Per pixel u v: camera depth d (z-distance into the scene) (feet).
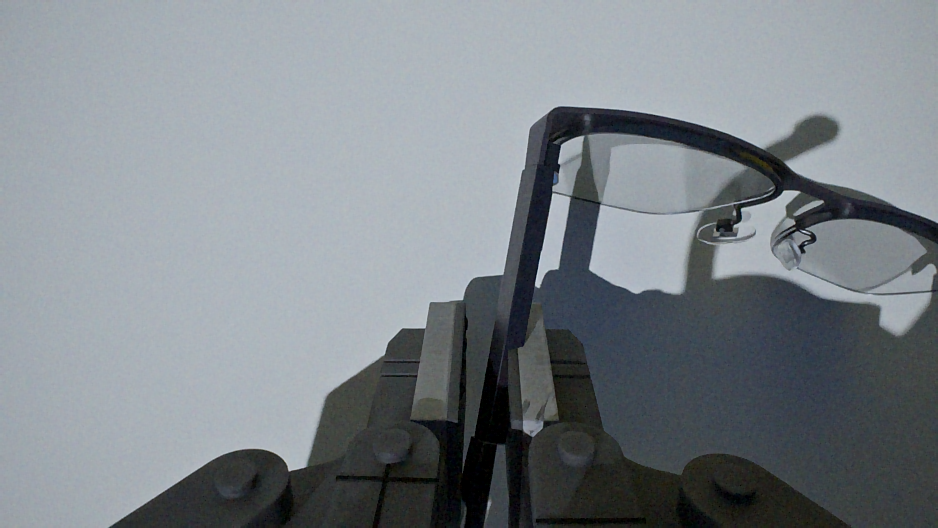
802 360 0.591
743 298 0.568
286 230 0.414
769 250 0.587
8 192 0.355
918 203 0.683
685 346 0.537
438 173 0.461
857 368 0.621
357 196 0.435
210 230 0.396
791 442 0.577
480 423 0.348
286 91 0.422
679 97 0.559
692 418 0.533
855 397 0.616
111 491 0.362
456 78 0.473
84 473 0.357
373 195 0.440
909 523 0.633
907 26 0.705
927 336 0.670
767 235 0.587
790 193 0.604
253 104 0.413
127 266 0.376
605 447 0.272
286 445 0.403
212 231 0.396
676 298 0.538
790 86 0.618
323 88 0.433
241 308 0.399
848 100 0.651
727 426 0.548
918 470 0.645
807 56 0.632
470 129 0.474
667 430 0.522
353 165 0.436
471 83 0.478
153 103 0.389
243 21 0.415
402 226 0.446
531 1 0.506
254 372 0.399
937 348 0.675
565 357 0.363
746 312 0.568
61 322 0.360
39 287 0.357
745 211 0.579
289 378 0.407
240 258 0.402
